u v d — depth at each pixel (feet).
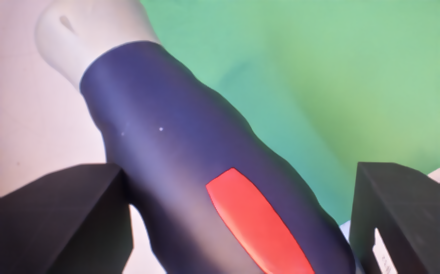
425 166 0.494
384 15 0.541
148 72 0.306
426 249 0.211
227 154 0.272
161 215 0.260
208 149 0.271
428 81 0.506
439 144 0.491
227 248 0.242
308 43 0.580
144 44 0.333
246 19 0.629
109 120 0.292
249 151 0.282
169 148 0.269
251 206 0.254
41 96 0.818
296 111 0.573
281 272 0.238
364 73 0.541
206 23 0.659
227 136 0.283
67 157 0.764
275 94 0.590
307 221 0.264
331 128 0.549
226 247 0.242
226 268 0.239
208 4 0.663
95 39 0.320
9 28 0.893
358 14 0.556
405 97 0.515
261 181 0.268
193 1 0.676
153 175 0.265
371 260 0.280
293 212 0.263
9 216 0.216
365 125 0.530
